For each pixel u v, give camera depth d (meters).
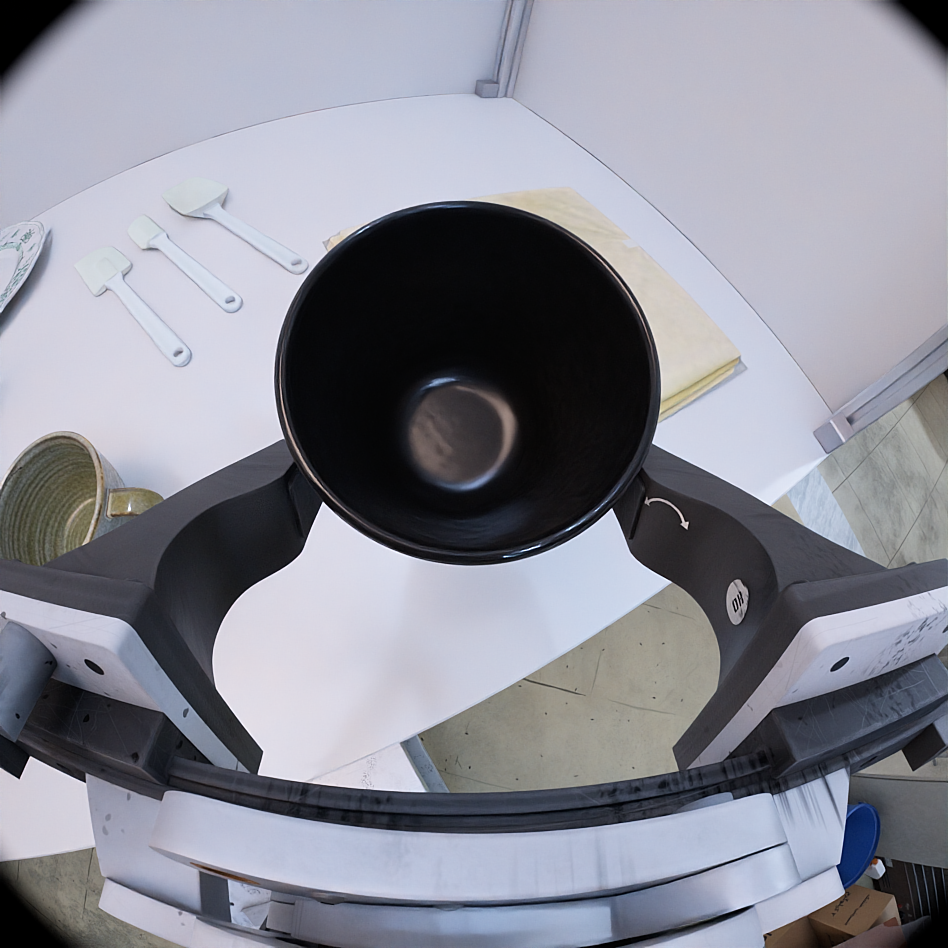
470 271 0.117
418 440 0.163
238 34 0.321
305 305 0.088
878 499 1.399
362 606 0.243
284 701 0.213
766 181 0.330
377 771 0.459
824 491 1.351
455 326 0.144
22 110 0.213
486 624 0.250
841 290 0.317
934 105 0.143
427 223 0.096
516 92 0.565
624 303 0.097
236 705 0.207
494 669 0.240
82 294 0.300
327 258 0.088
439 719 0.224
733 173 0.358
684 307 0.370
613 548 0.281
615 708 0.967
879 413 0.307
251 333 0.306
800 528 0.073
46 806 0.143
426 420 0.164
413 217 0.093
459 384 0.167
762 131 0.301
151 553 0.060
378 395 0.150
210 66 0.341
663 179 0.441
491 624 0.251
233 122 0.434
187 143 0.421
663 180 0.442
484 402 0.167
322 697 0.218
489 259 0.111
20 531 0.179
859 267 0.289
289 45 0.372
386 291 0.113
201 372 0.286
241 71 0.372
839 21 0.161
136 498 0.191
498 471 0.164
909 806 0.582
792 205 0.320
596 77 0.428
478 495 0.161
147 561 0.058
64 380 0.264
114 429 0.257
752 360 0.384
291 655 0.225
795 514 1.285
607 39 0.375
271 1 0.300
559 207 0.406
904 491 1.458
